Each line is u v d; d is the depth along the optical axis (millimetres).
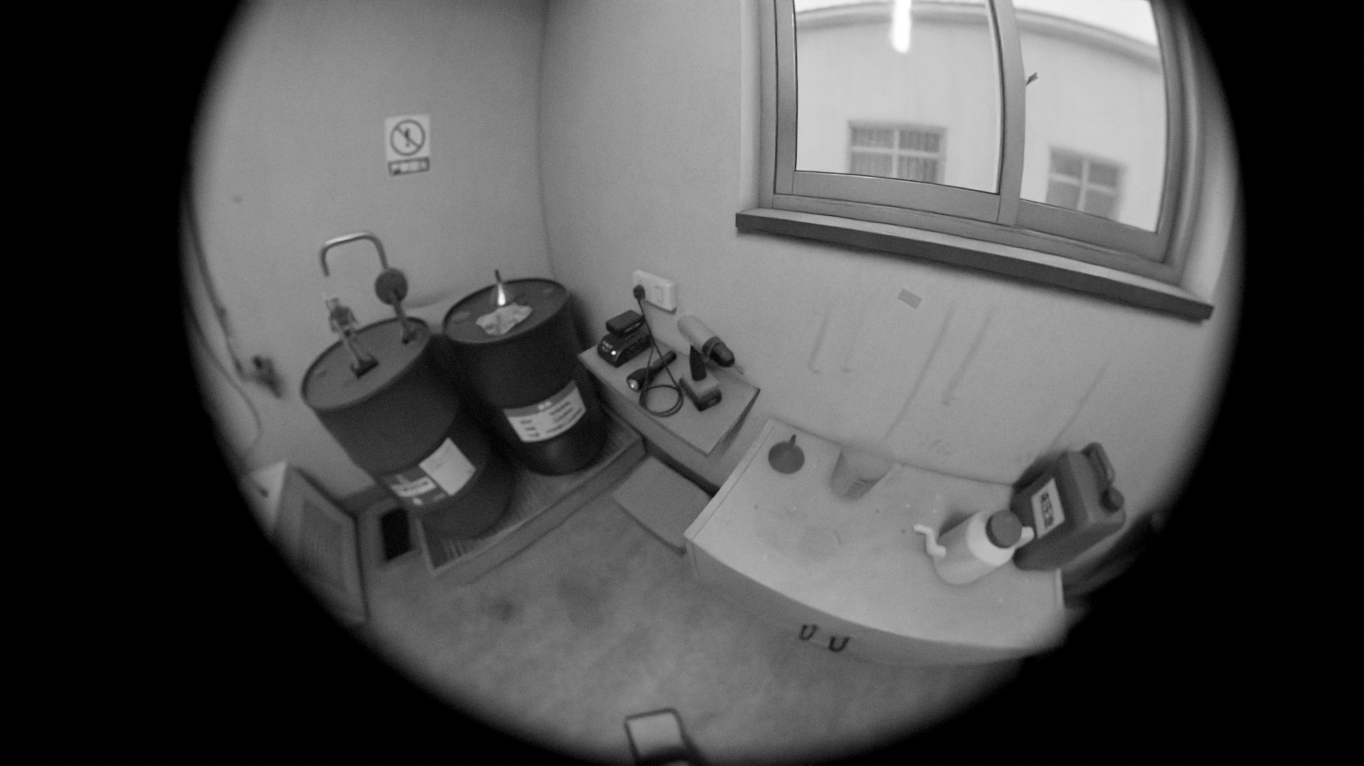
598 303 1144
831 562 266
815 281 532
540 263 1365
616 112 785
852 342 505
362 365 354
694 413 599
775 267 581
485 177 1025
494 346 666
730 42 507
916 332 419
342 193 449
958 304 361
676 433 529
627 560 659
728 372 746
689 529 365
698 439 521
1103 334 156
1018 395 281
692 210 685
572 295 1329
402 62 528
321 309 374
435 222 848
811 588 222
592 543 707
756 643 307
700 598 513
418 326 644
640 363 781
